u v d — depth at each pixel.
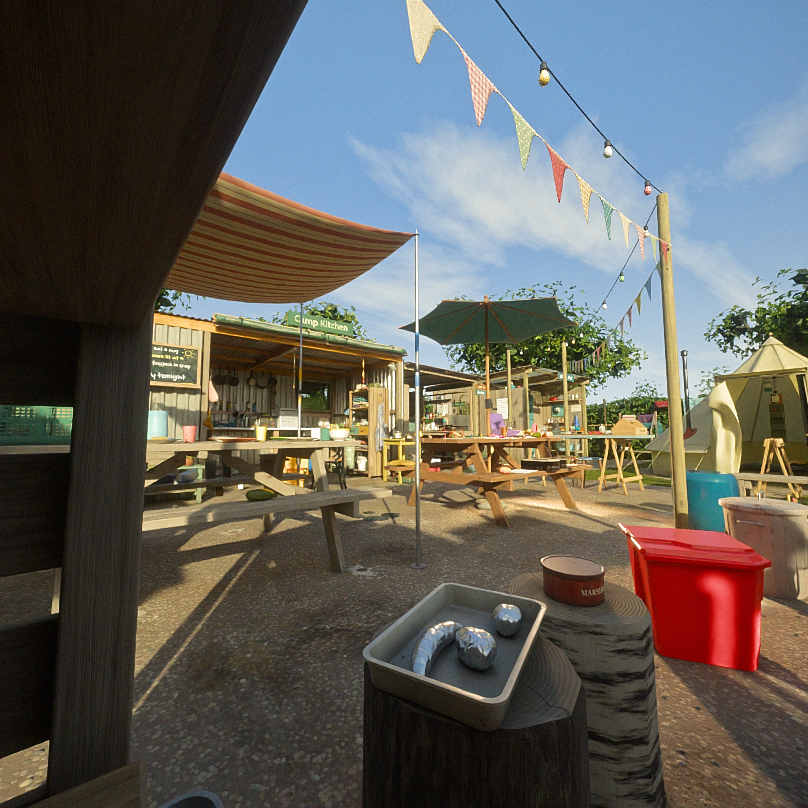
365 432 6.700
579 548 2.575
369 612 1.661
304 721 1.033
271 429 7.081
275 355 6.202
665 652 1.326
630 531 1.533
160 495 4.360
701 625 1.288
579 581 0.850
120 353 0.318
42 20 0.081
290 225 2.009
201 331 4.727
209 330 4.790
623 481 4.768
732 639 1.259
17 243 0.175
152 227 0.162
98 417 0.306
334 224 2.099
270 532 3.007
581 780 0.489
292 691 1.153
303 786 0.843
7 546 0.293
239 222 1.905
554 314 3.901
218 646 1.398
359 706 1.089
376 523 3.300
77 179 0.131
